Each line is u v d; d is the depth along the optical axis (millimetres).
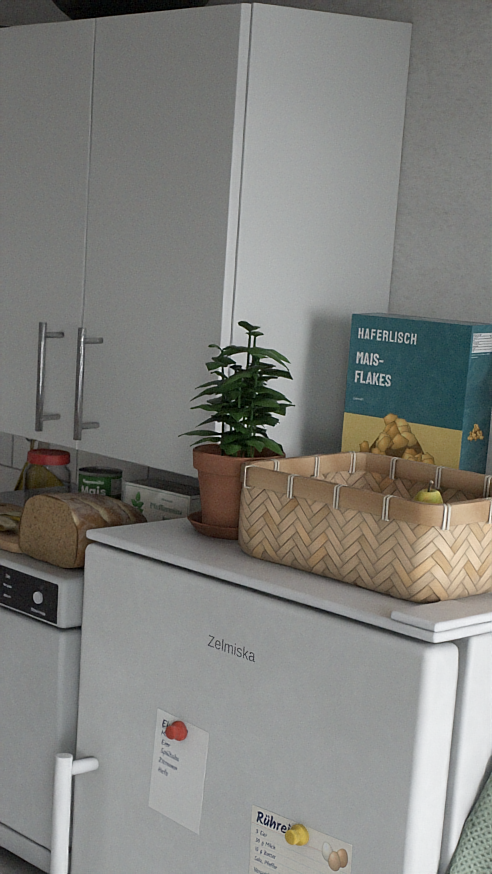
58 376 2432
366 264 2273
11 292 2508
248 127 2090
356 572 1725
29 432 2507
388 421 2098
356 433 2141
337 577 1753
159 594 1883
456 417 2015
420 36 2226
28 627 2140
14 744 2194
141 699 1929
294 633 1709
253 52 2070
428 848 1620
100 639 1982
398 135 2260
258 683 1762
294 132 2140
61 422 2438
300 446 2266
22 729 2175
